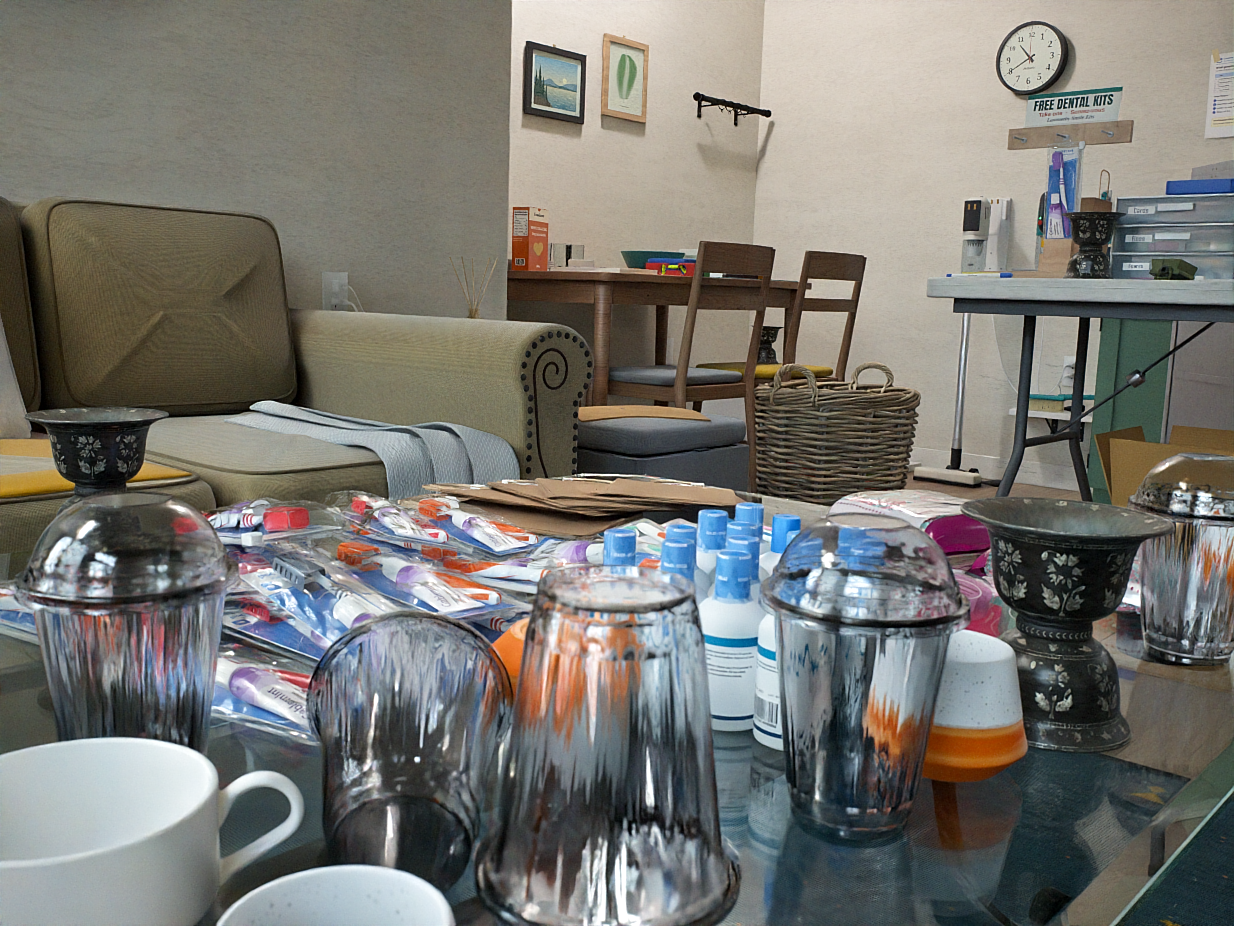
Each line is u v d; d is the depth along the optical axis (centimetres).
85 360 199.2
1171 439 270.8
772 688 63.3
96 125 229.3
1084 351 263.1
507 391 194.0
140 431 101.1
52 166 224.0
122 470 100.4
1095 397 378.7
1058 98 242.8
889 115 465.7
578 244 433.3
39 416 100.8
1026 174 429.7
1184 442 268.7
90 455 98.5
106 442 98.7
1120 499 244.0
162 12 236.4
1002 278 220.9
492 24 301.8
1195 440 267.3
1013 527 63.6
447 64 292.4
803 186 496.3
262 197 258.4
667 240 472.0
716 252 327.9
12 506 135.2
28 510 136.0
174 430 193.2
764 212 511.3
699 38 471.5
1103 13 406.0
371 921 36.7
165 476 151.6
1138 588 92.4
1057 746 64.7
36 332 200.7
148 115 236.9
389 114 281.1
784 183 502.8
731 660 65.4
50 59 221.4
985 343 446.4
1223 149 383.7
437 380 206.1
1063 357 426.2
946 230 453.3
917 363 466.9
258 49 253.3
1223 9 380.1
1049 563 64.4
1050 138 242.9
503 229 313.4
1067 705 65.0
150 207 212.5
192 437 186.3
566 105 418.0
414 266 292.4
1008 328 439.6
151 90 236.7
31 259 199.7
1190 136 390.3
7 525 134.0
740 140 500.7
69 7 222.8
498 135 308.0
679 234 477.3
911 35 456.2
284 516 80.2
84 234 200.9
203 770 44.0
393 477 174.4
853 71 475.1
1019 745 60.2
